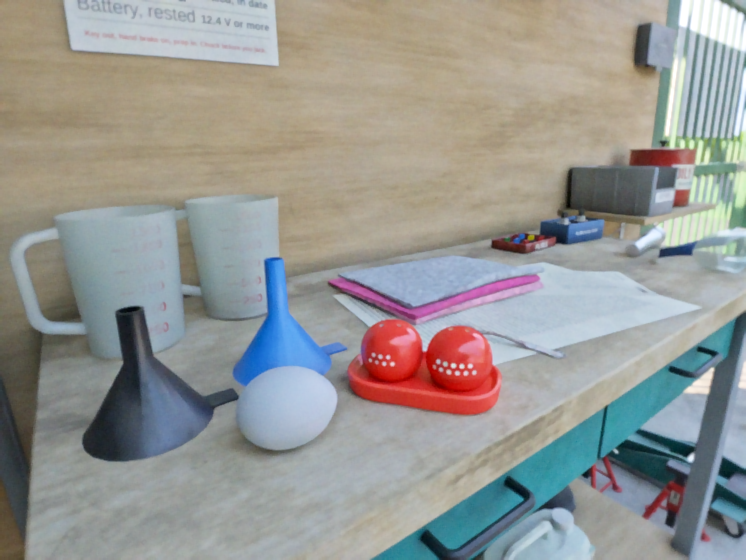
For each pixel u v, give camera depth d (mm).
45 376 467
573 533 915
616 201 1193
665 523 1269
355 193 882
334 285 757
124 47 604
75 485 307
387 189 925
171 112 660
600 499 1232
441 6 906
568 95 1220
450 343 387
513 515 421
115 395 351
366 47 826
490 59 1018
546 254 965
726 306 642
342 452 340
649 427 1804
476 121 1034
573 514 1185
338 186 856
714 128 2206
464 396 378
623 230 1566
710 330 619
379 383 415
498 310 630
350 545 275
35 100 562
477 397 377
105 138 617
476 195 1087
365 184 891
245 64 707
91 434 351
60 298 626
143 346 357
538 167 1208
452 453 335
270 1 704
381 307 640
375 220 924
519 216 1204
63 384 449
